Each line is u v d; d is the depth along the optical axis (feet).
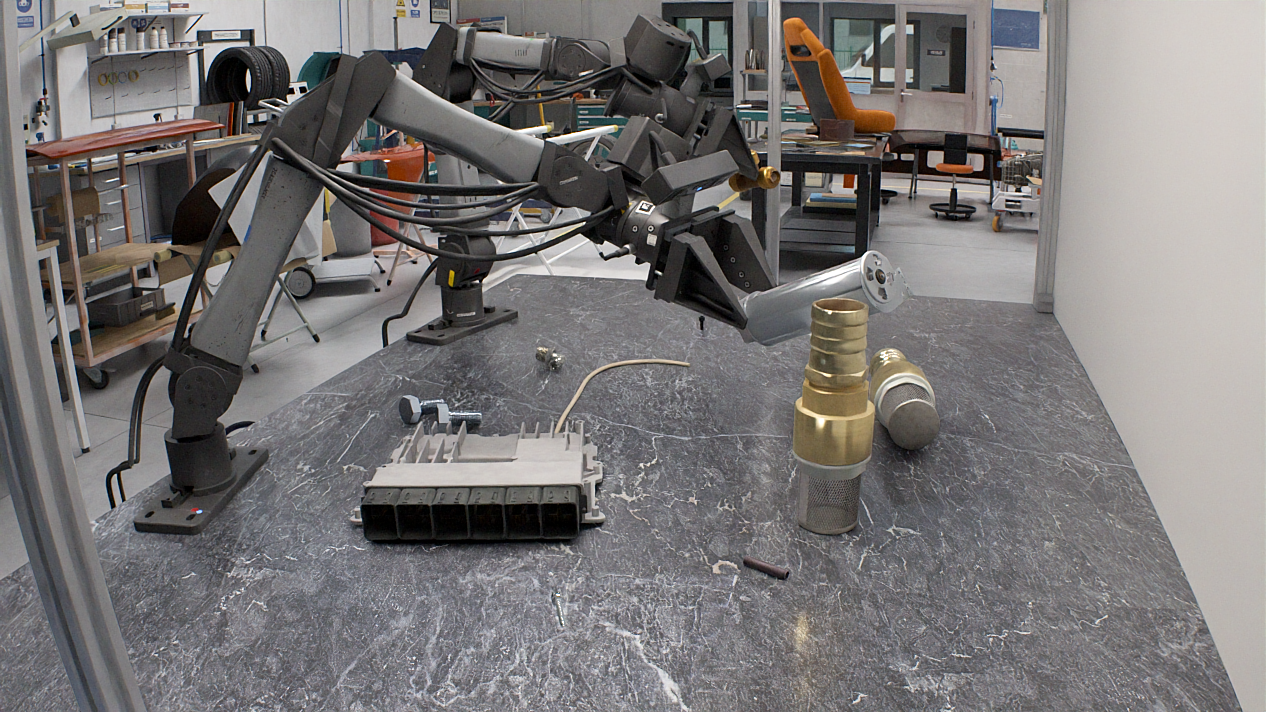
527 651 2.099
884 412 3.202
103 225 18.866
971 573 2.370
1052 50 4.567
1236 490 1.946
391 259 21.457
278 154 2.625
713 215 3.117
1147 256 2.952
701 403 3.652
